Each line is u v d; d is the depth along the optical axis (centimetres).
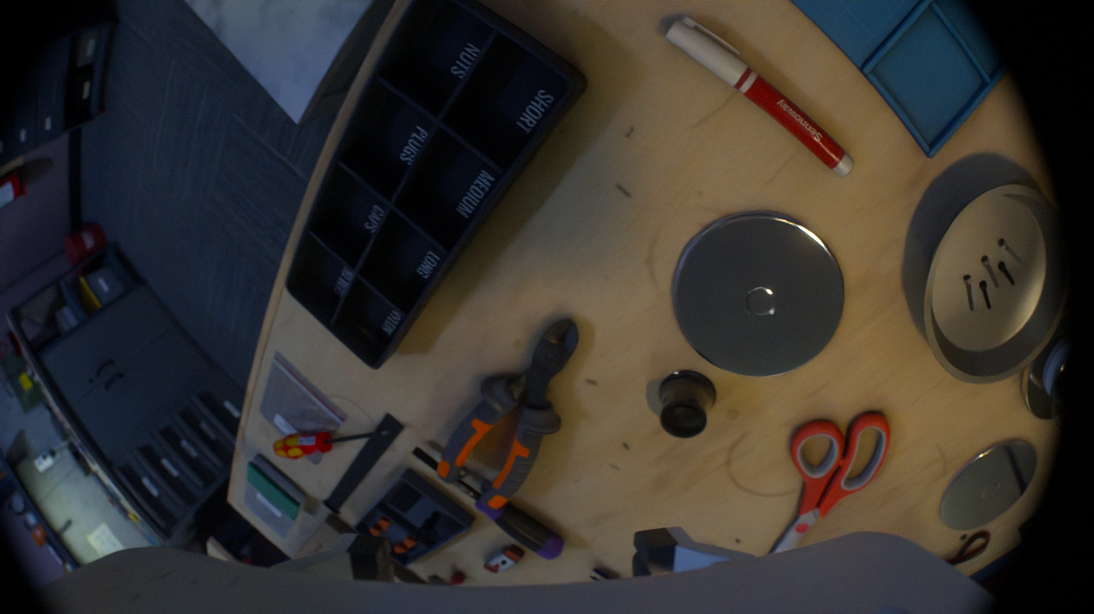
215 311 203.7
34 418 172.5
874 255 22.0
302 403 49.0
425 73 26.3
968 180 17.3
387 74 25.8
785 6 17.8
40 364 156.2
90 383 172.9
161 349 209.4
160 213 187.6
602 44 22.5
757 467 31.9
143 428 181.7
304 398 48.3
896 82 16.9
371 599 8.6
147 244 205.7
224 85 137.3
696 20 20.0
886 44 15.8
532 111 25.4
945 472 25.5
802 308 24.9
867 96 18.2
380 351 38.6
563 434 37.0
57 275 223.8
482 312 34.0
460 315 34.9
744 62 20.2
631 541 40.8
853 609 6.5
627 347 31.2
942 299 20.0
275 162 145.8
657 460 34.9
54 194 198.1
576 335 31.3
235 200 162.0
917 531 28.7
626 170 25.6
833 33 17.1
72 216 225.5
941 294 19.9
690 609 7.9
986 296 18.1
